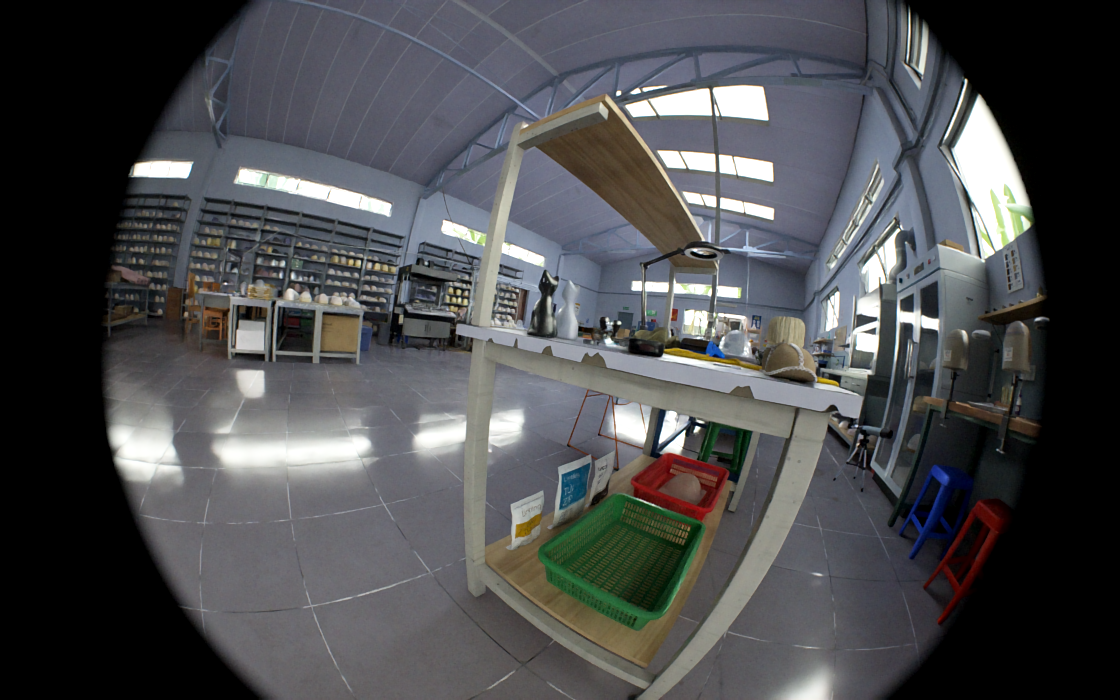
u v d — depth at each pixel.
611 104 0.418
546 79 4.070
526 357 0.479
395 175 6.305
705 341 0.704
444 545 0.781
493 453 1.630
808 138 2.983
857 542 0.688
